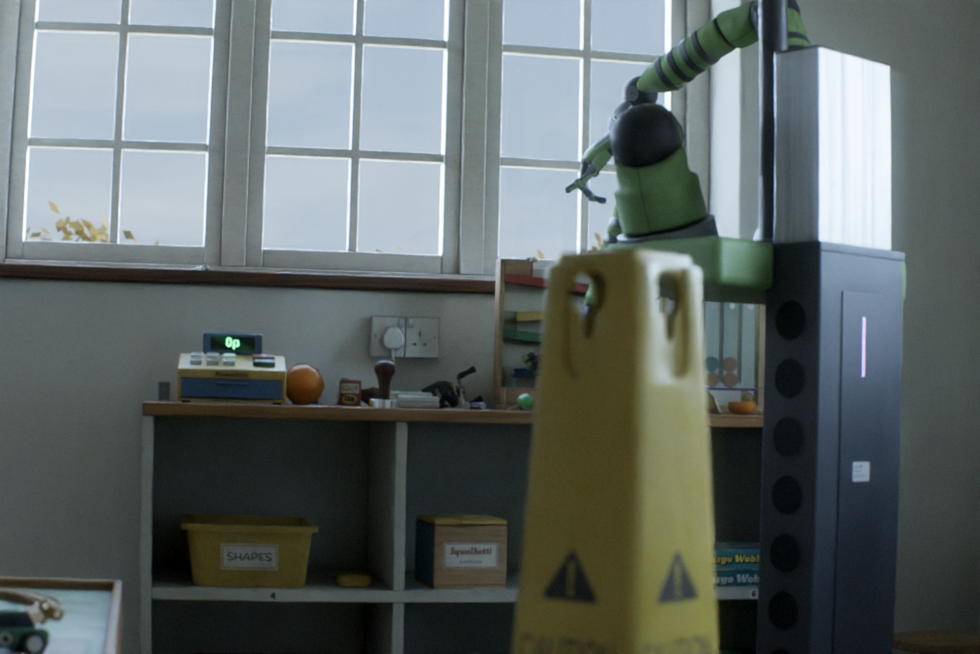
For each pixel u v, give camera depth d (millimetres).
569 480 1444
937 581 3792
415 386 3554
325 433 3483
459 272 3802
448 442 3536
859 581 2708
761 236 2872
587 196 3629
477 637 3534
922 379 3799
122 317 3431
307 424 3476
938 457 3802
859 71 2759
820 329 2649
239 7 3711
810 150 2692
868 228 2763
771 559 2700
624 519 1401
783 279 2708
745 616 3661
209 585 3088
